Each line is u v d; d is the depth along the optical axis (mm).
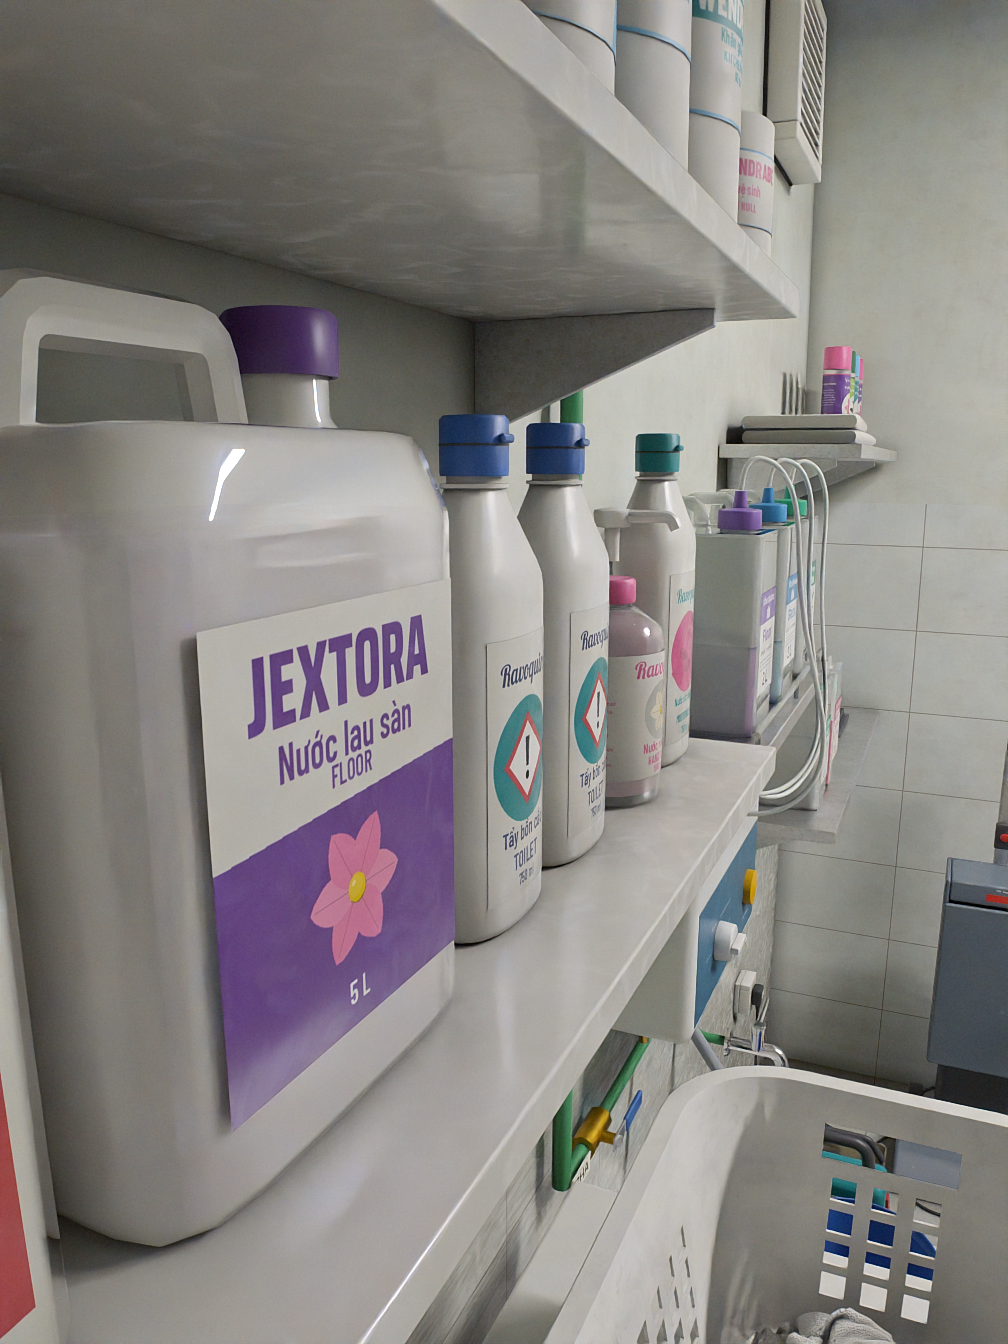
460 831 469
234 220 450
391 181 390
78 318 285
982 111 2117
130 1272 283
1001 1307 776
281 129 327
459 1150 338
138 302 306
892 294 2262
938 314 2231
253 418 370
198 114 311
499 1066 386
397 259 542
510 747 477
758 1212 855
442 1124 352
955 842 2431
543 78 297
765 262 625
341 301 624
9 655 259
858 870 2543
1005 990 2157
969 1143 797
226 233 476
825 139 2257
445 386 756
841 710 2341
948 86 2134
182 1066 281
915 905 2499
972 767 2383
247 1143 303
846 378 2009
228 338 344
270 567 288
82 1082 280
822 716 1122
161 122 318
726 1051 1618
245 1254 291
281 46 260
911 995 2545
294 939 314
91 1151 285
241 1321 267
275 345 361
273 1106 312
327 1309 271
